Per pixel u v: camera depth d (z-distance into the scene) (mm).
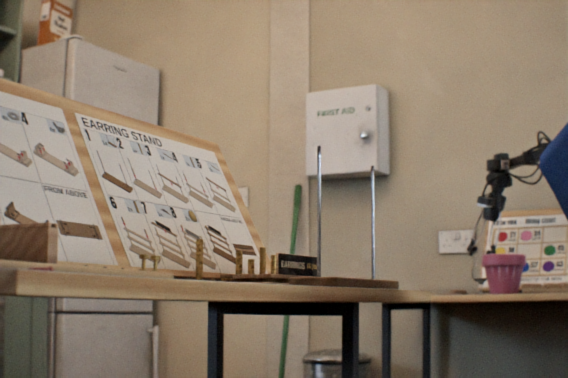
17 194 1117
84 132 1347
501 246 2915
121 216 1302
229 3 3834
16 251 926
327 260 3397
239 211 1658
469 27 3210
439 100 3238
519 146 3047
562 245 2797
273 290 1002
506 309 2989
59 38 3490
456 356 3062
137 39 4100
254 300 962
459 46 3223
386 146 3292
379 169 3212
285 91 3603
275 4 3692
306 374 3062
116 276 754
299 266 1386
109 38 4202
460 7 3241
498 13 3154
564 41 3004
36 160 1196
